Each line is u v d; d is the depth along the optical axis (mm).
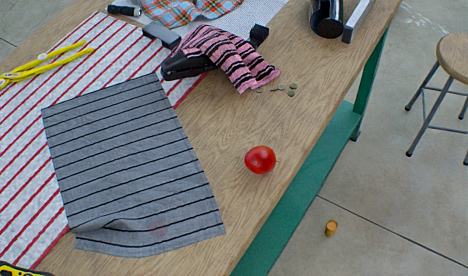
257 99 1036
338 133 1835
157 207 871
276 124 993
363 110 1870
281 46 1143
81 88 1059
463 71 1589
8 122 999
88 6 1260
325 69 1093
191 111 1016
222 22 1201
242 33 1173
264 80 1062
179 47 1083
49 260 802
